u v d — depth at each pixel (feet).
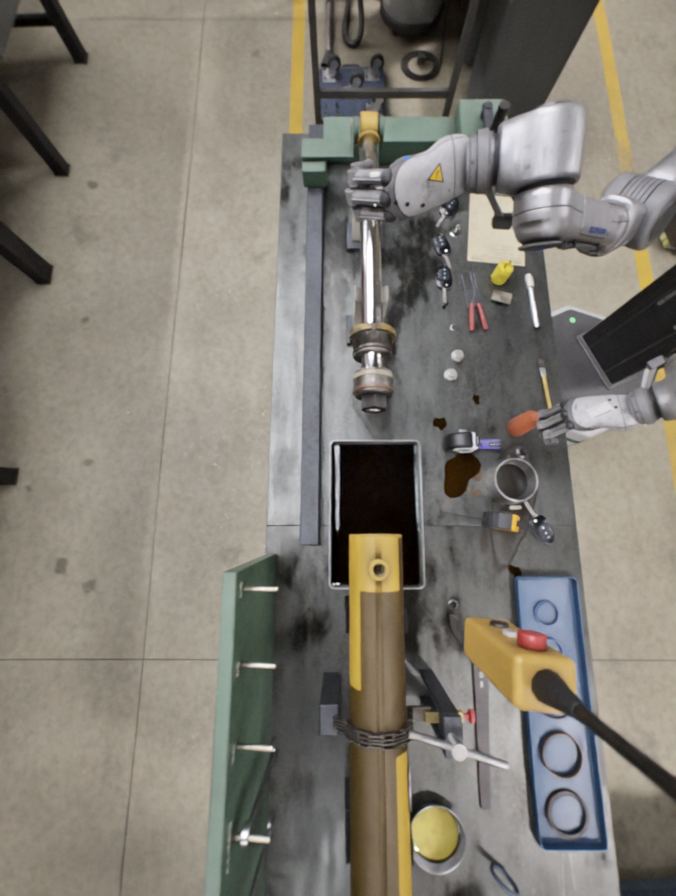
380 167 3.534
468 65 7.172
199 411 5.863
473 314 3.184
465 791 2.547
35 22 6.645
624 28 7.381
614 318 4.541
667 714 5.037
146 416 5.848
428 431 3.035
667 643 5.207
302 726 2.623
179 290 6.272
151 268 6.354
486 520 2.783
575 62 7.213
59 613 5.289
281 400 3.087
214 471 5.680
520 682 1.194
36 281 6.235
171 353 6.066
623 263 6.367
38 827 4.794
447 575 2.820
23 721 5.027
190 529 5.514
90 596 5.333
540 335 3.198
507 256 3.339
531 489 2.837
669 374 2.114
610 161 6.771
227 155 6.805
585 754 2.581
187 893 4.657
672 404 2.019
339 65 6.820
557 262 6.371
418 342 3.185
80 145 6.848
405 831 1.962
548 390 3.102
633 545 5.463
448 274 3.272
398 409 3.071
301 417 3.059
